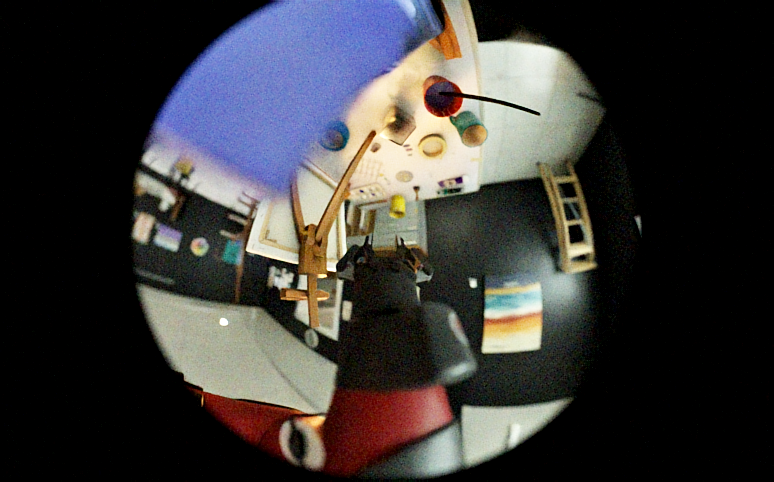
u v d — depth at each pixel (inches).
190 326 30.04
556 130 22.86
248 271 118.36
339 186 14.25
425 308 3.18
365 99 12.20
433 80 7.94
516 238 45.33
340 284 79.04
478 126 12.34
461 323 44.80
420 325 2.81
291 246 12.31
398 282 5.04
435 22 2.64
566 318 22.94
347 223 75.69
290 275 110.22
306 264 11.20
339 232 19.28
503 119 29.00
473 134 13.33
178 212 43.06
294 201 13.28
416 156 19.97
